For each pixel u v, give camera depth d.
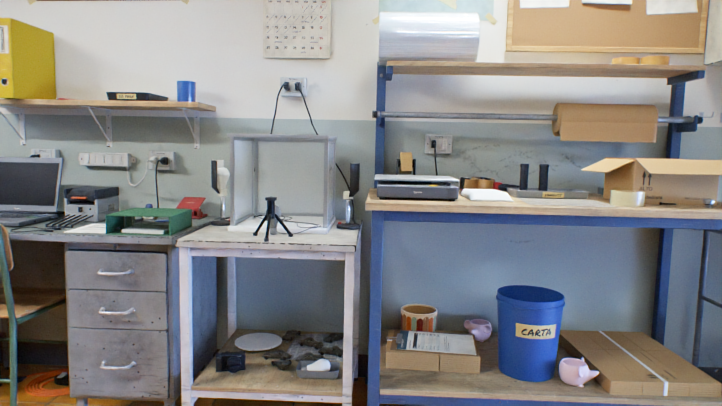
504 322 1.953
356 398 2.302
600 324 2.445
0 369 2.340
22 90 2.208
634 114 2.123
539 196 2.010
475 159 2.392
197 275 2.207
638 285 2.418
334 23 2.358
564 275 2.429
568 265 2.423
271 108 2.409
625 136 2.137
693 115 2.330
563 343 2.259
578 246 2.412
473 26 2.110
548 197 2.012
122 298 1.937
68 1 2.400
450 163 2.399
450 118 2.211
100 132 2.455
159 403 2.221
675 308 2.422
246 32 2.379
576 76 2.298
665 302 2.359
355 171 2.116
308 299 2.494
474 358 1.979
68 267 1.934
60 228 1.978
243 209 2.216
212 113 2.423
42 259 2.477
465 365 1.985
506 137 2.376
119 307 1.941
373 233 1.780
